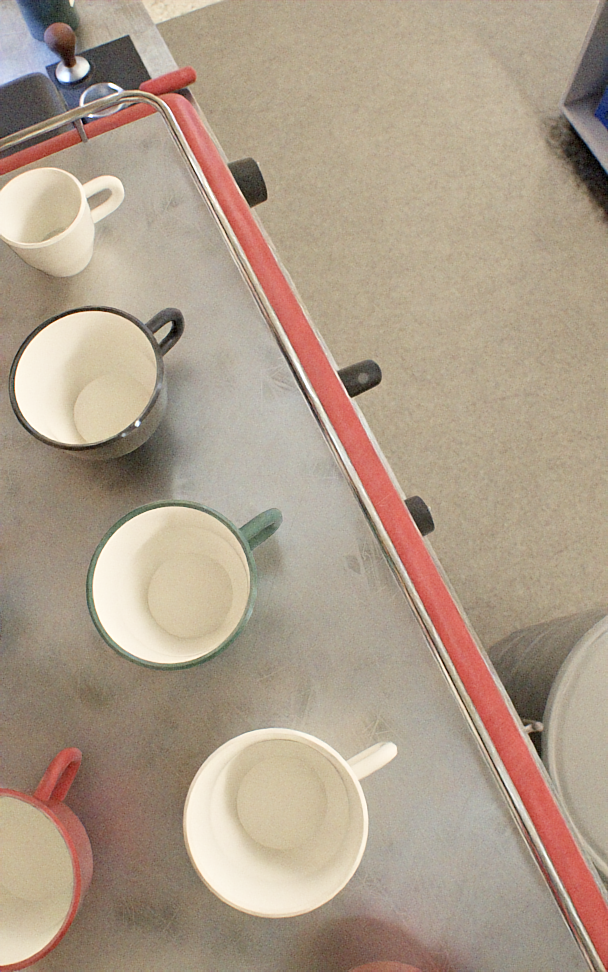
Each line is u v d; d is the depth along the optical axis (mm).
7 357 472
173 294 482
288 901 338
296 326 481
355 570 434
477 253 2043
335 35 2261
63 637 425
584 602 1790
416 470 1881
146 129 518
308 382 433
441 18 2278
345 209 2085
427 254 2044
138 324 407
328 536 439
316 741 349
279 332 441
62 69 1087
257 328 475
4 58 1124
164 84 1067
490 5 2293
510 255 2041
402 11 2287
